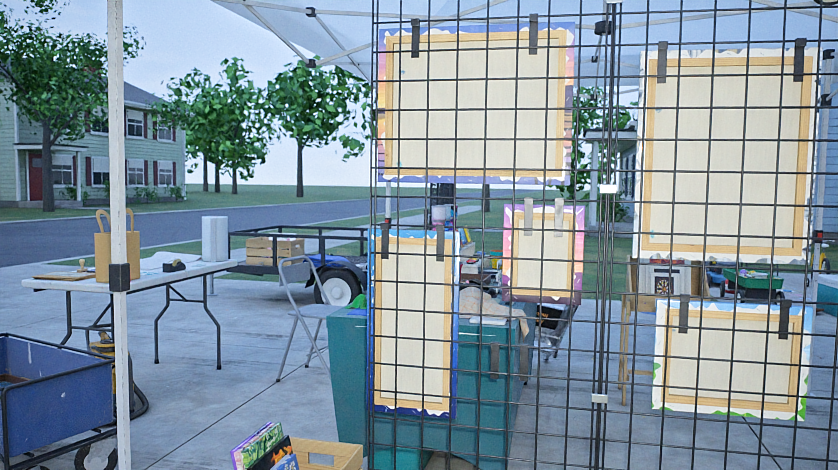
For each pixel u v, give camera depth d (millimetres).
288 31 2946
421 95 1690
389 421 2659
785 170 1504
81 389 2592
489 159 1662
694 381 1586
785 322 1508
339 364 2620
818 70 1443
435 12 3870
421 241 1701
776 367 1540
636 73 4091
